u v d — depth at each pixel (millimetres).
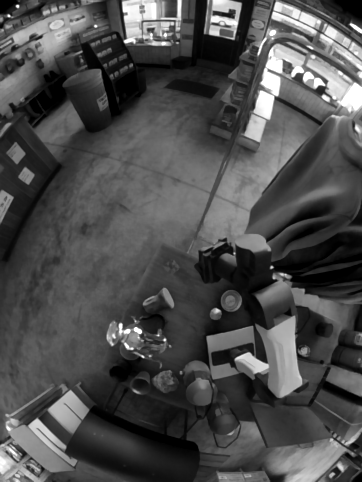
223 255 390
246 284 320
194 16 1281
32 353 1302
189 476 361
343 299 570
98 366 1322
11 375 1190
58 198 1715
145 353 574
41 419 648
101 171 1792
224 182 1766
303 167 516
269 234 585
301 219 412
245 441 1084
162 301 649
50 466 318
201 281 756
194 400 440
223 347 677
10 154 1063
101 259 1559
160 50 2096
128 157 1838
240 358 513
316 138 409
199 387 462
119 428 563
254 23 1067
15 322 1370
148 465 394
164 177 1769
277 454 954
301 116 2239
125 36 2028
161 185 1745
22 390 1154
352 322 1391
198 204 1697
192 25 1527
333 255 381
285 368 238
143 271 1540
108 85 1561
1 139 844
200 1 856
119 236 1613
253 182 1778
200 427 1168
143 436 563
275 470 824
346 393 828
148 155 1843
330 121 322
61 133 1999
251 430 1129
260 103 1481
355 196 220
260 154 1890
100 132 1962
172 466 408
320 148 403
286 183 645
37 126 2107
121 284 1510
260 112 1426
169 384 612
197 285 752
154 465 399
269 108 1465
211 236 1622
